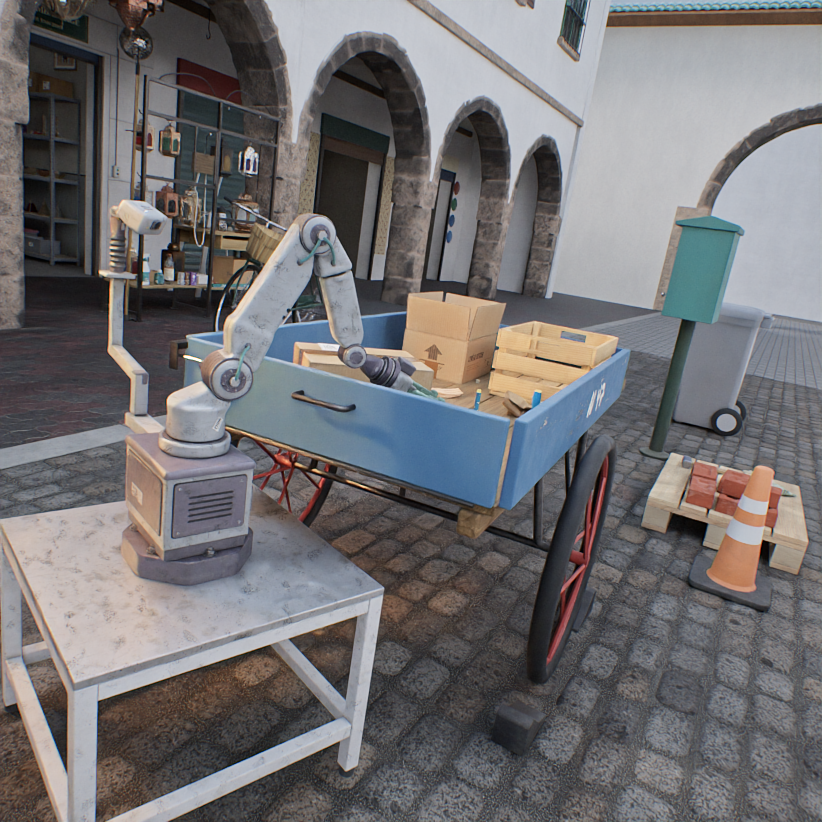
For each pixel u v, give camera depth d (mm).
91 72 7385
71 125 8219
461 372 2153
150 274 5876
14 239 4579
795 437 4951
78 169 8244
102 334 4955
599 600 2199
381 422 1260
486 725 1560
